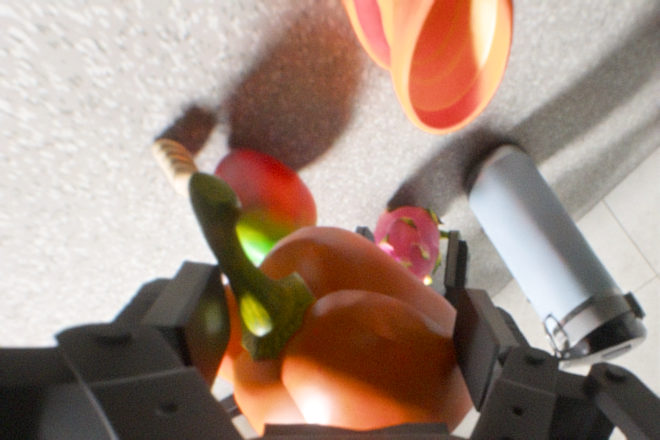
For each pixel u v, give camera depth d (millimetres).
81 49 293
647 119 574
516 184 455
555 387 104
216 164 353
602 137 554
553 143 516
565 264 433
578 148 548
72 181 336
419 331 124
